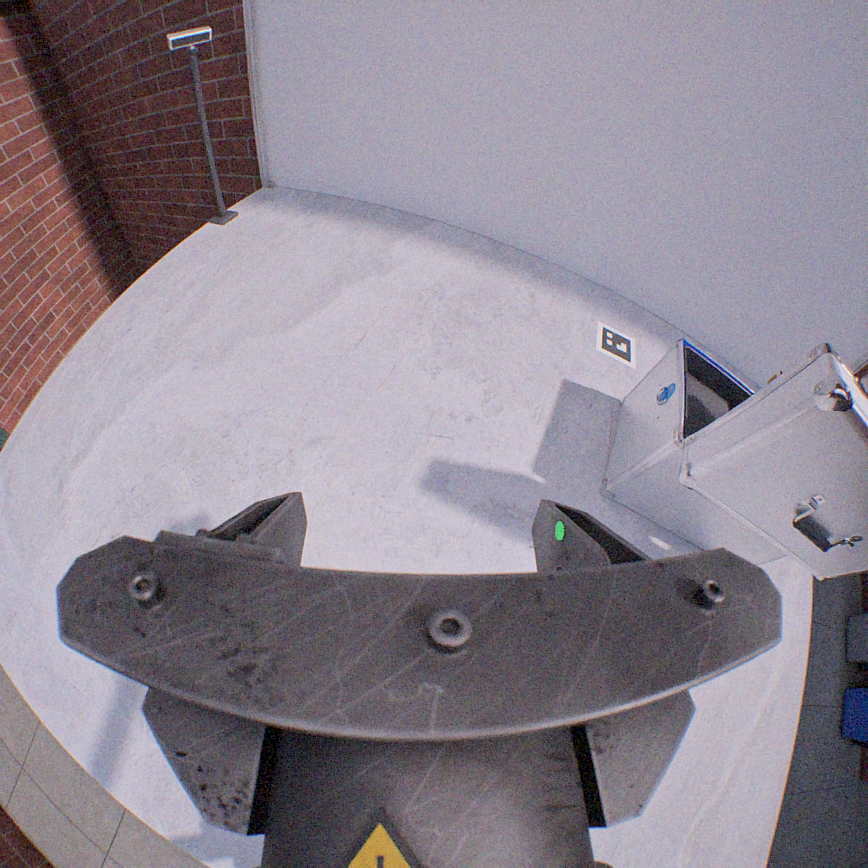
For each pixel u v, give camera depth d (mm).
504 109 493
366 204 801
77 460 402
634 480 421
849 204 238
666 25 216
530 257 755
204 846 175
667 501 416
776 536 261
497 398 543
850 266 310
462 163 634
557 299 688
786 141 249
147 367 500
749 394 394
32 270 905
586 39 303
